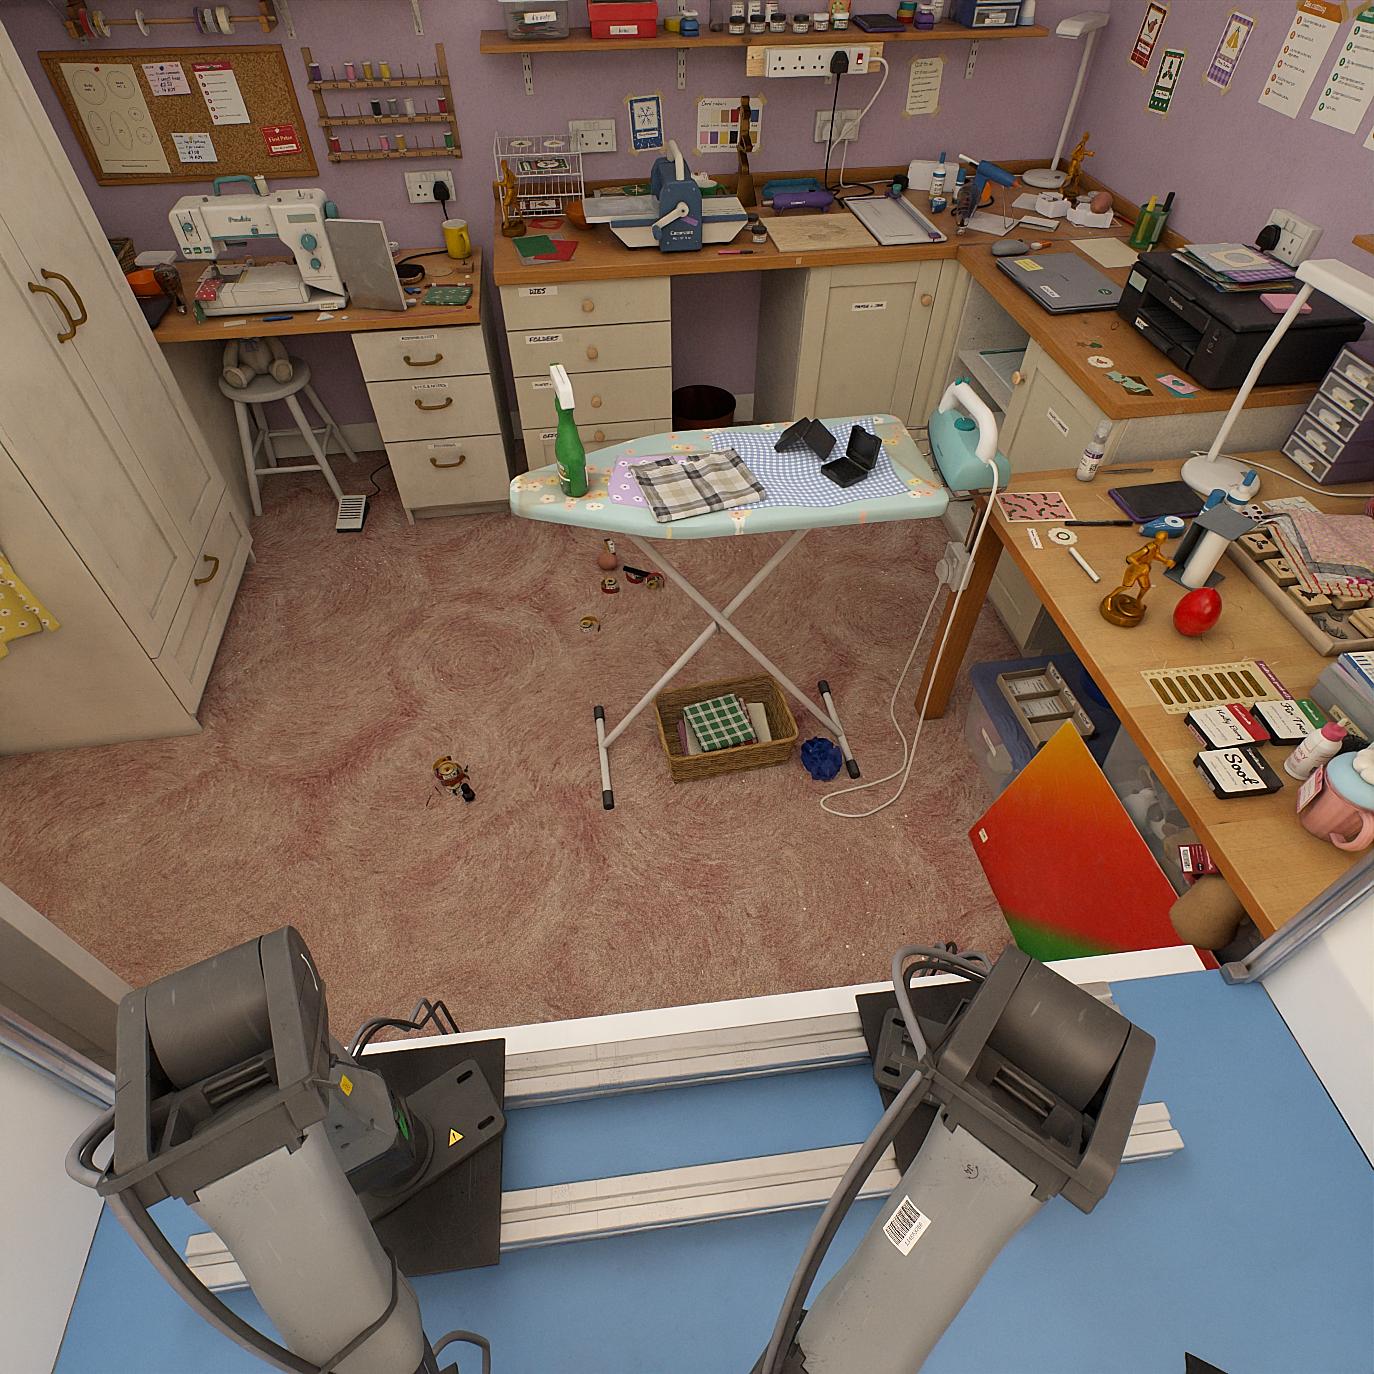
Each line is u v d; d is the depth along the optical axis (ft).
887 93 8.709
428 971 6.034
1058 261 7.493
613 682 7.985
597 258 7.732
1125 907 5.243
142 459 6.929
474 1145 2.428
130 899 6.422
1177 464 6.152
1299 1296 2.336
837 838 6.802
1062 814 5.819
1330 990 2.655
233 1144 1.267
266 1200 1.308
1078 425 6.605
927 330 8.690
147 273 8.246
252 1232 1.314
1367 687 4.184
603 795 7.001
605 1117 2.649
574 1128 2.627
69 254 6.258
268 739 7.503
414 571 9.113
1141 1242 2.422
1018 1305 2.322
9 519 5.721
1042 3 8.336
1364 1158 2.572
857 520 5.091
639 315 8.102
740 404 11.092
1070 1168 1.239
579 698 7.845
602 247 7.918
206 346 9.052
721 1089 2.706
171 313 7.898
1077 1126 1.354
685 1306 2.319
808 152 9.006
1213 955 4.640
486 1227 2.318
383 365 8.205
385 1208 2.320
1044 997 1.470
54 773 7.241
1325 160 6.291
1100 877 5.453
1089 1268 2.380
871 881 6.535
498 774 7.239
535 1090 2.580
